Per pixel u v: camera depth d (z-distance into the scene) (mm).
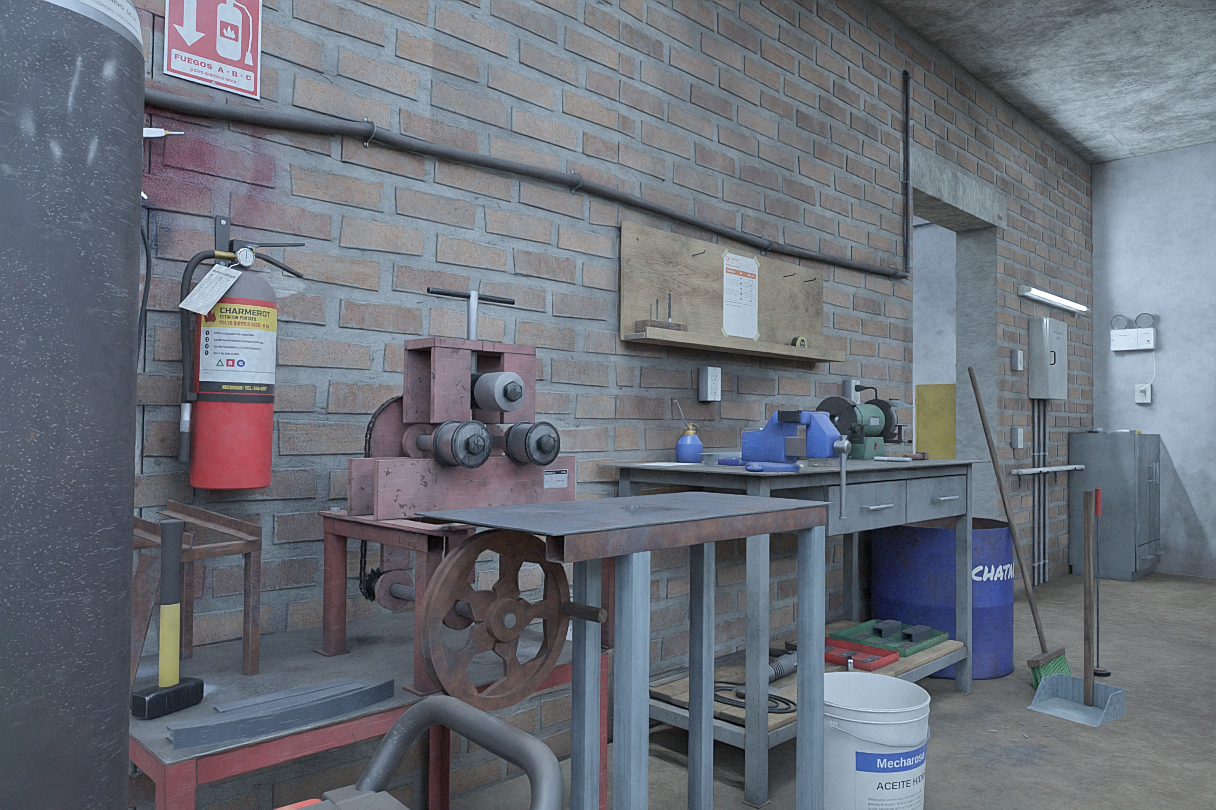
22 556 731
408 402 1732
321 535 1985
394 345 2129
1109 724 2869
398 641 1822
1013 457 5143
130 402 839
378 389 2096
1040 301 5460
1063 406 5822
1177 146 5919
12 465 726
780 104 3374
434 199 2216
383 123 2112
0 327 723
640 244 2736
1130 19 4098
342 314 2029
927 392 5672
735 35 3165
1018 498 5180
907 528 3473
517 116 2418
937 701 3101
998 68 4679
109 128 798
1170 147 5942
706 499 1733
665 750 2608
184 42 1778
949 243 7110
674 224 2904
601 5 2669
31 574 735
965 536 3197
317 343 1984
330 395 2005
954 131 4568
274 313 1763
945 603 3384
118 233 812
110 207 801
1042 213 5562
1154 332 6004
